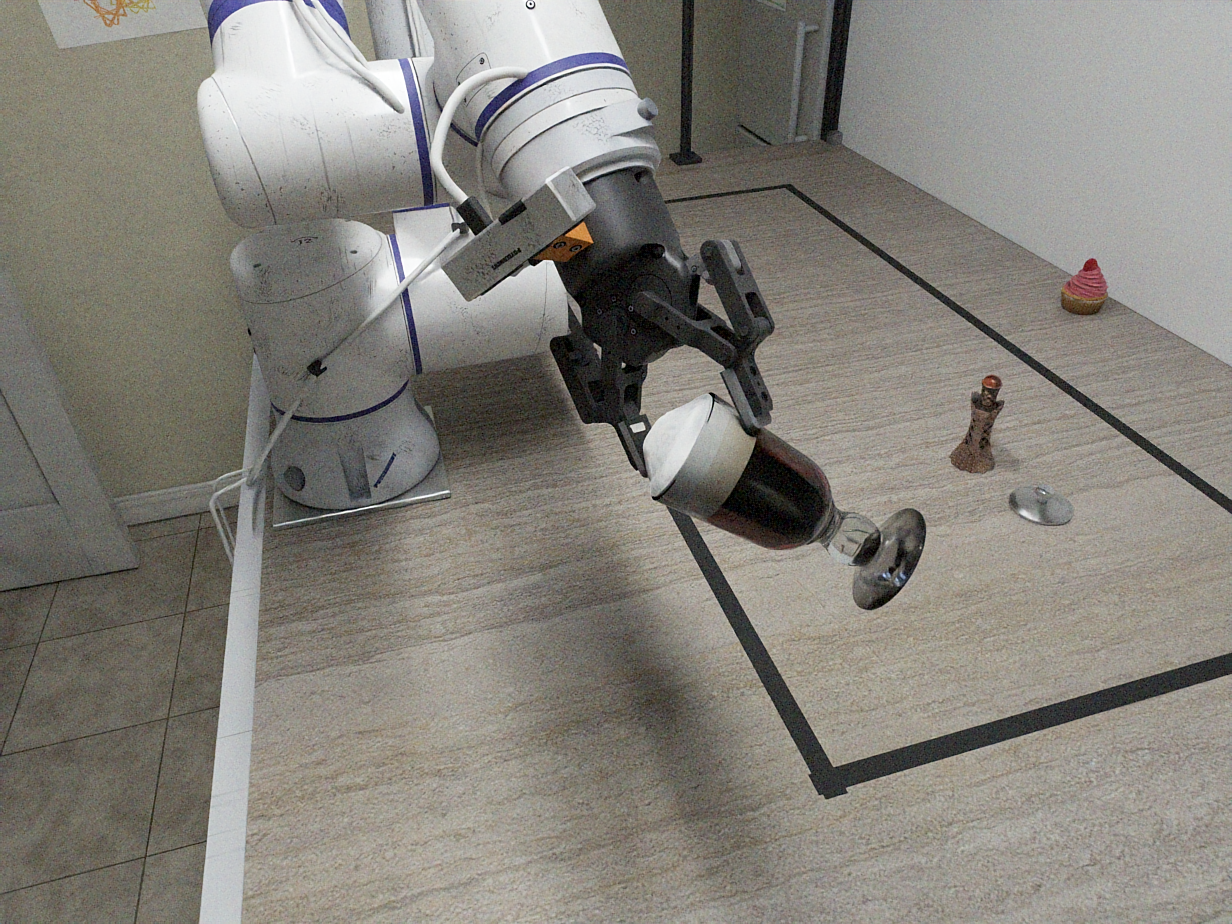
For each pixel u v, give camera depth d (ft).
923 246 5.254
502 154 1.645
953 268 4.988
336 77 1.909
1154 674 2.614
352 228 3.120
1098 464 3.459
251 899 2.138
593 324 1.756
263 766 2.444
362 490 3.348
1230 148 3.839
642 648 2.754
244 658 2.781
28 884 5.281
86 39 5.930
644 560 3.083
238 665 2.758
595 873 2.167
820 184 6.196
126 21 5.935
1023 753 2.408
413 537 3.219
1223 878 2.112
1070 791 2.310
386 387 3.214
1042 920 2.044
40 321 6.862
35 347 6.281
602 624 2.842
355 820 2.302
